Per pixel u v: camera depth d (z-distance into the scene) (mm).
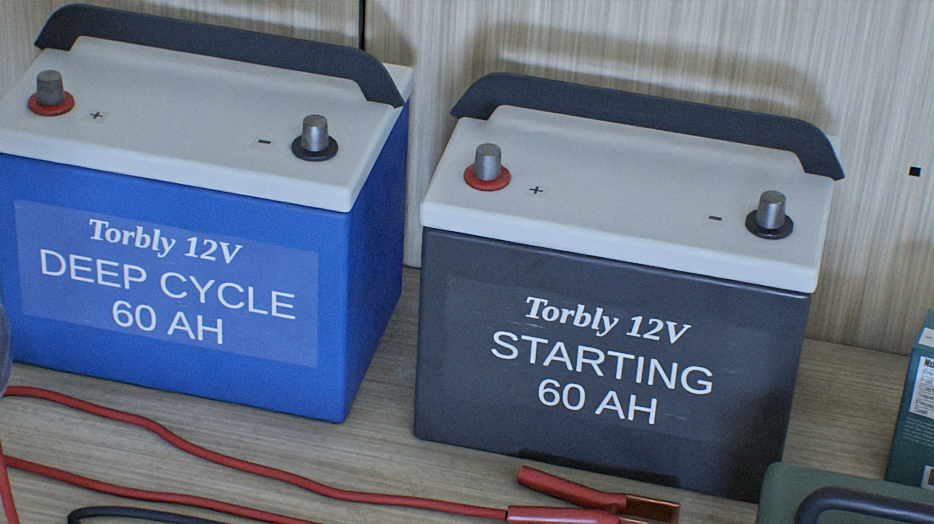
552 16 1529
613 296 1395
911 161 1527
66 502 1435
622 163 1439
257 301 1466
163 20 1491
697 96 1538
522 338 1431
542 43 1543
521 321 1424
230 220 1433
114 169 1429
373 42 1575
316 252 1431
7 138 1435
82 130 1438
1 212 1475
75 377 1545
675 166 1439
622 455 1469
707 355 1404
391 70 1526
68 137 1430
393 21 1561
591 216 1384
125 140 1431
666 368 1418
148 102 1472
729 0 1489
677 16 1505
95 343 1523
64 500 1436
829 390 1578
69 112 1456
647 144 1461
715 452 1449
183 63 1519
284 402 1513
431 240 1404
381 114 1475
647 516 1449
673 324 1396
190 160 1415
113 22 1502
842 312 1614
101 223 1459
